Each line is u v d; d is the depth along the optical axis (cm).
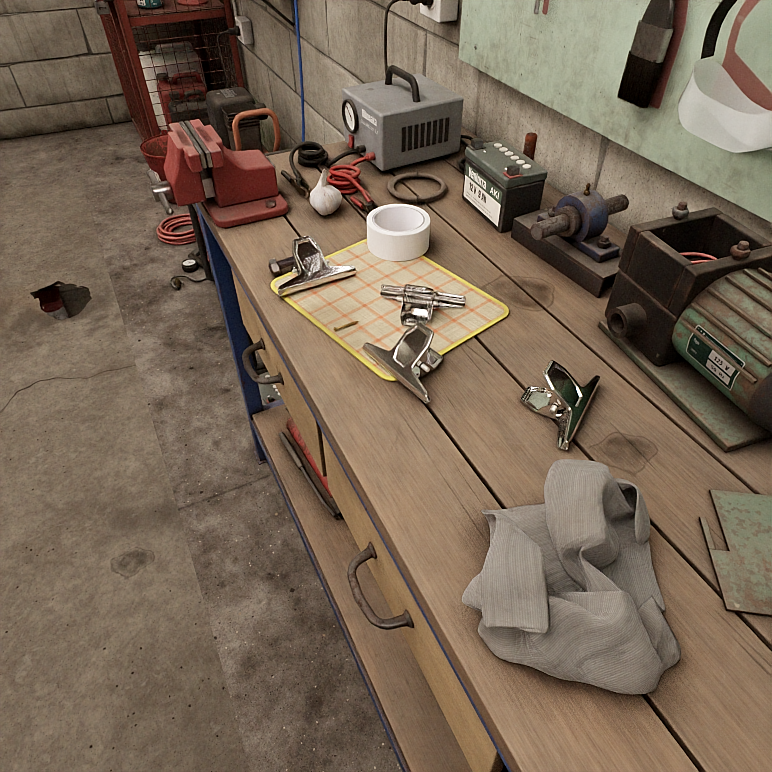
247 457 176.1
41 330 218.2
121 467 173.3
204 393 195.4
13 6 306.3
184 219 272.2
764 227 80.3
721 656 51.6
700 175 82.2
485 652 51.7
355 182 110.1
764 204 75.6
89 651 136.2
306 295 88.6
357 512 76.1
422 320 83.8
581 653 48.4
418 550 58.6
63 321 221.9
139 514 161.8
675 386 73.2
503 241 99.9
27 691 130.5
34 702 128.9
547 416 71.1
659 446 68.1
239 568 150.7
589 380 75.8
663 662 49.6
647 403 72.9
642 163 94.7
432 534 59.9
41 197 290.4
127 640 137.8
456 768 102.5
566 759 46.1
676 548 59.2
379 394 74.1
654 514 61.6
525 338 81.8
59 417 187.5
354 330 82.7
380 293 88.3
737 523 60.4
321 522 136.8
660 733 47.4
